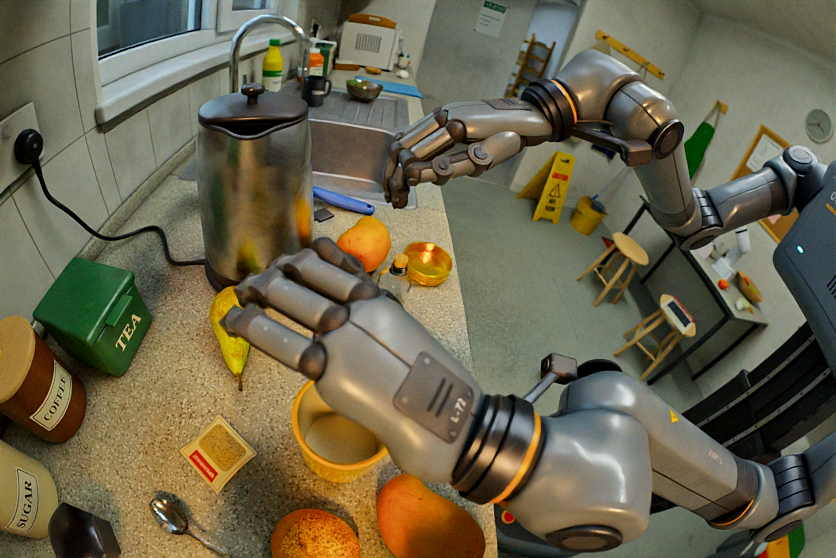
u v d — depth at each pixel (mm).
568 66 248
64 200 265
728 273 1257
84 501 155
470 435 150
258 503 227
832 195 164
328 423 295
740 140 1382
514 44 3007
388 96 1189
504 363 1504
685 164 245
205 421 265
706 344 1678
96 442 202
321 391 139
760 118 1154
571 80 236
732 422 392
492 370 1461
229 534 198
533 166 2752
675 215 326
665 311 1374
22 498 89
